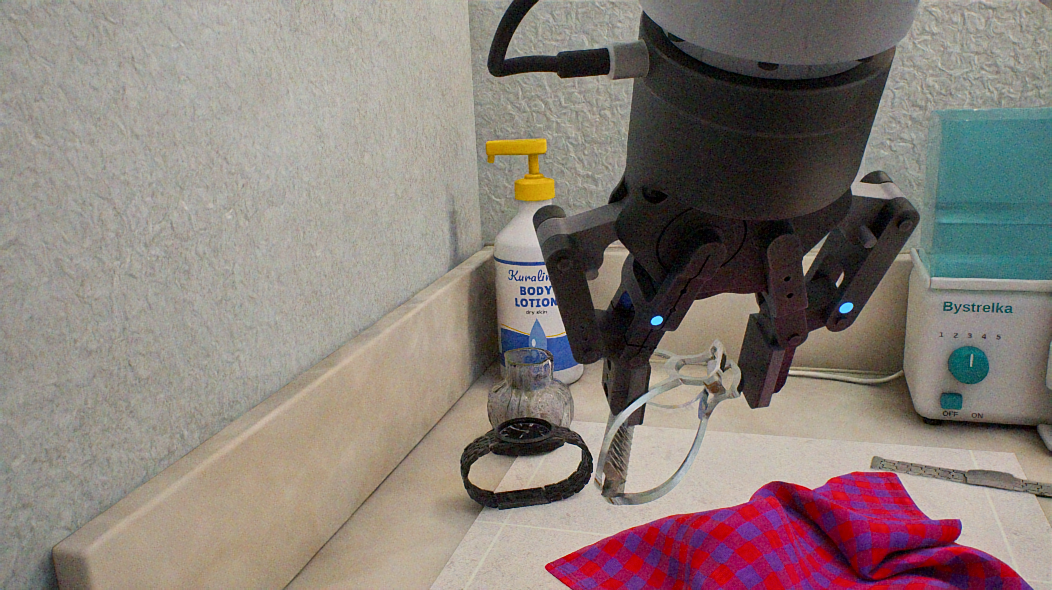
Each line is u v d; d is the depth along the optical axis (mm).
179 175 440
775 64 243
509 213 852
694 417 707
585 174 823
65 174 371
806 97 250
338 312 599
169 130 432
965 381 640
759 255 325
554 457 647
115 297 401
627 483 605
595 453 650
